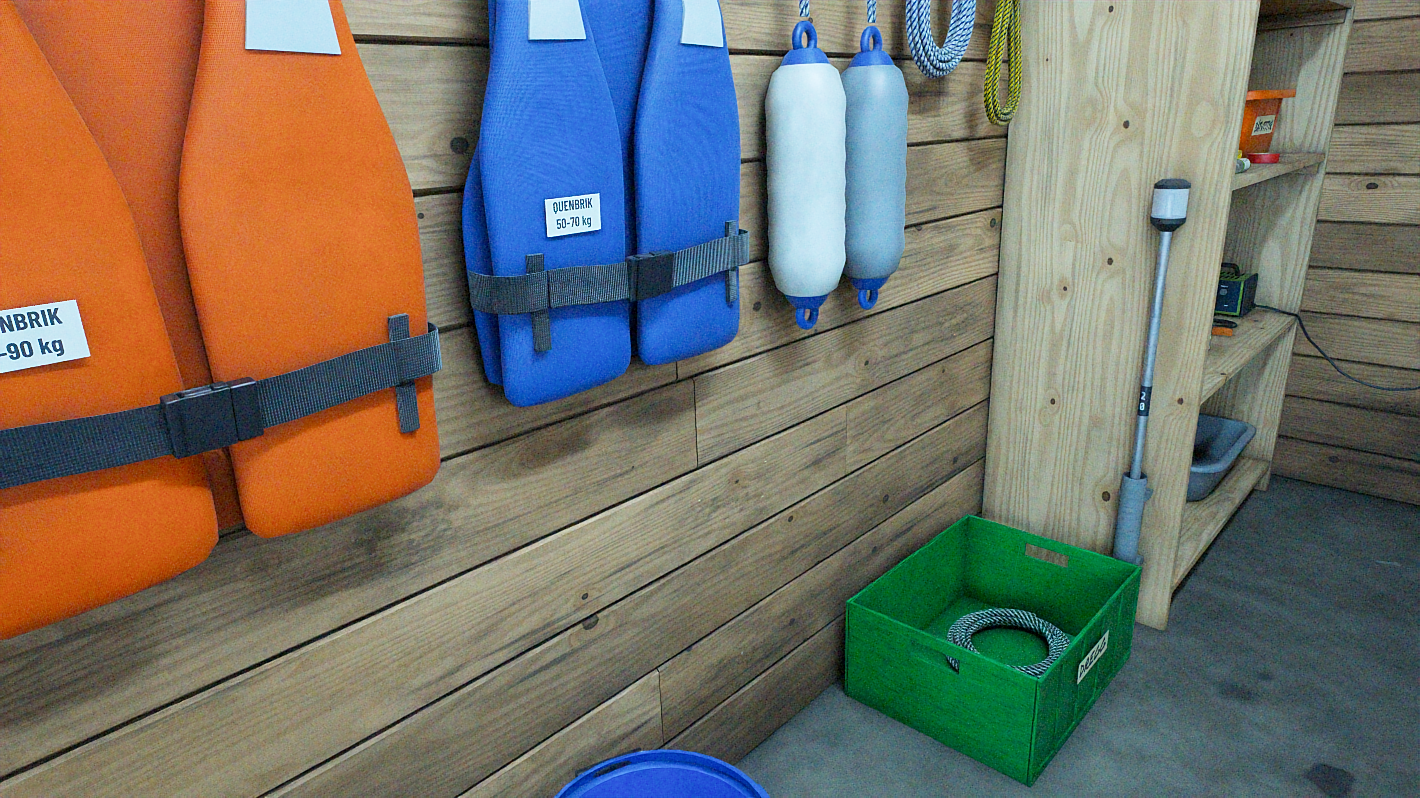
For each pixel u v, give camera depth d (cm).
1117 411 171.7
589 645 113.8
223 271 65.5
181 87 64.2
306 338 70.8
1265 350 228.2
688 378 119.2
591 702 116.2
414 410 79.1
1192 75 148.4
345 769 90.7
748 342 126.1
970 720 142.5
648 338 101.3
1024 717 135.1
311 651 85.5
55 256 57.5
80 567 62.5
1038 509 188.9
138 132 62.8
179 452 64.2
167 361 64.5
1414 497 224.8
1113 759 143.0
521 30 79.3
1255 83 215.1
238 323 67.1
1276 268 221.9
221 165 63.8
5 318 55.7
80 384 60.1
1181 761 142.0
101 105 60.9
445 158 86.0
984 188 170.9
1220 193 150.0
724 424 125.7
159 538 66.1
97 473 62.0
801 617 151.2
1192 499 211.7
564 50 82.6
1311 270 227.8
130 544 64.6
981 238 173.8
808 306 122.8
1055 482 184.6
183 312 67.7
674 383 117.2
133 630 73.4
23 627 61.4
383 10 78.8
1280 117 213.3
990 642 174.6
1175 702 155.8
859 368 149.6
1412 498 225.2
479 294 85.7
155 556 66.3
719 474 127.1
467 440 94.1
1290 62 209.2
